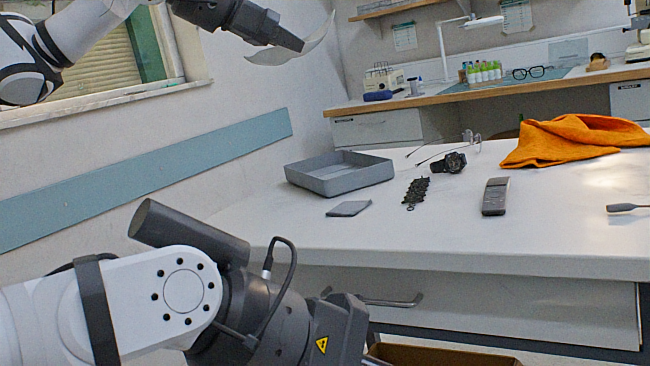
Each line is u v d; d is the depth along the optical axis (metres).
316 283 0.887
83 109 1.791
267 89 2.671
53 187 1.701
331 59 3.204
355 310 0.498
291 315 0.434
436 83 2.936
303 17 2.971
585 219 0.720
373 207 0.960
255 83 2.595
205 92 2.308
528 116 2.799
